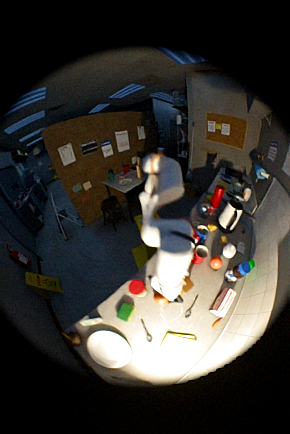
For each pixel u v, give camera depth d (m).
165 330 0.311
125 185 1.620
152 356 0.211
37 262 1.404
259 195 0.657
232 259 0.496
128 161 2.112
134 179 1.739
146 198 0.721
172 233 0.232
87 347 0.231
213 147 1.517
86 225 2.065
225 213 0.611
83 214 1.908
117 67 0.595
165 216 2.076
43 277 0.999
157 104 2.617
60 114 1.807
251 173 1.098
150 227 0.267
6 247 0.736
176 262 0.184
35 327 0.376
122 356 0.207
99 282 1.288
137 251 1.601
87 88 1.042
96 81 0.885
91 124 1.191
